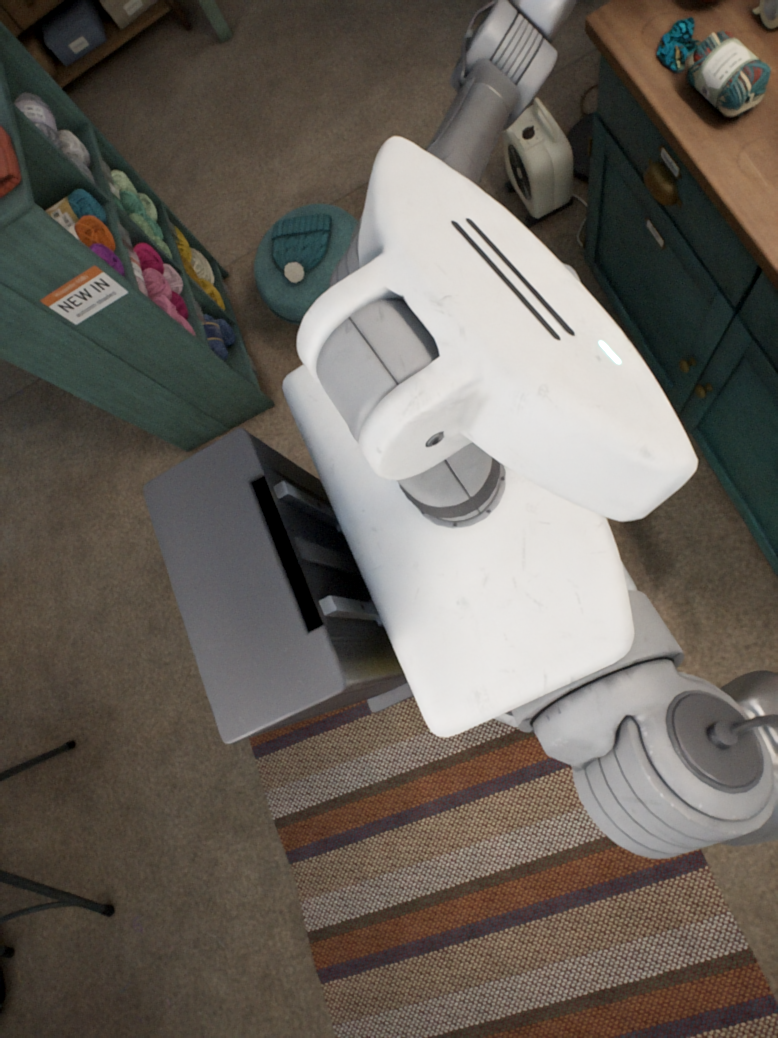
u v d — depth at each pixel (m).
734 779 0.340
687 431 1.509
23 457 2.195
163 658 1.831
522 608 0.372
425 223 0.233
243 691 0.369
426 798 1.506
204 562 0.398
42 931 1.758
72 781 1.836
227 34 2.329
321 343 0.233
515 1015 1.345
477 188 0.257
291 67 2.208
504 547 0.383
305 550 0.395
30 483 2.156
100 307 1.269
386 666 0.446
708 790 0.337
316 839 1.567
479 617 0.379
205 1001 1.568
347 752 1.592
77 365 1.404
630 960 1.301
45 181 1.258
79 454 2.113
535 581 0.373
